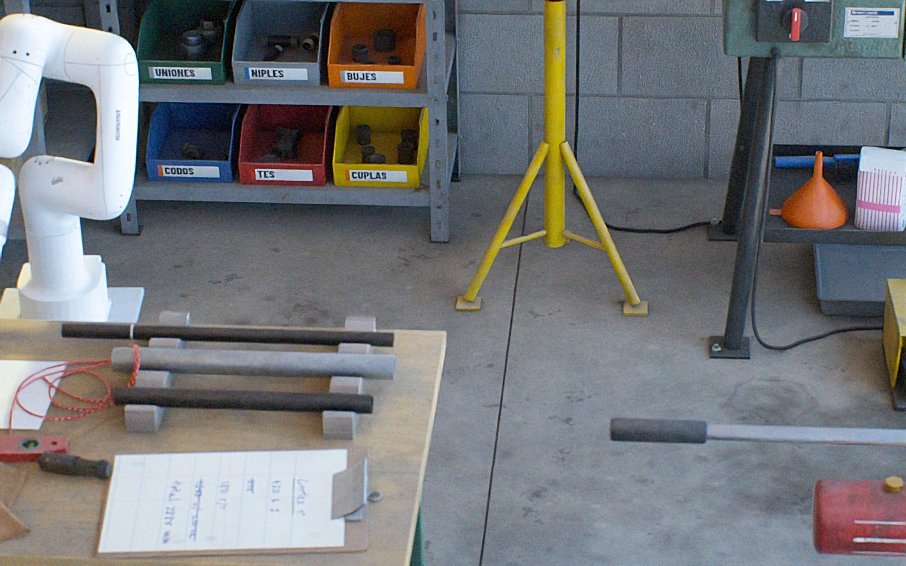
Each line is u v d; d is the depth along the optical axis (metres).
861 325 4.980
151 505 3.038
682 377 4.818
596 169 5.570
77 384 3.296
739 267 4.826
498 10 5.392
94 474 3.091
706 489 4.480
